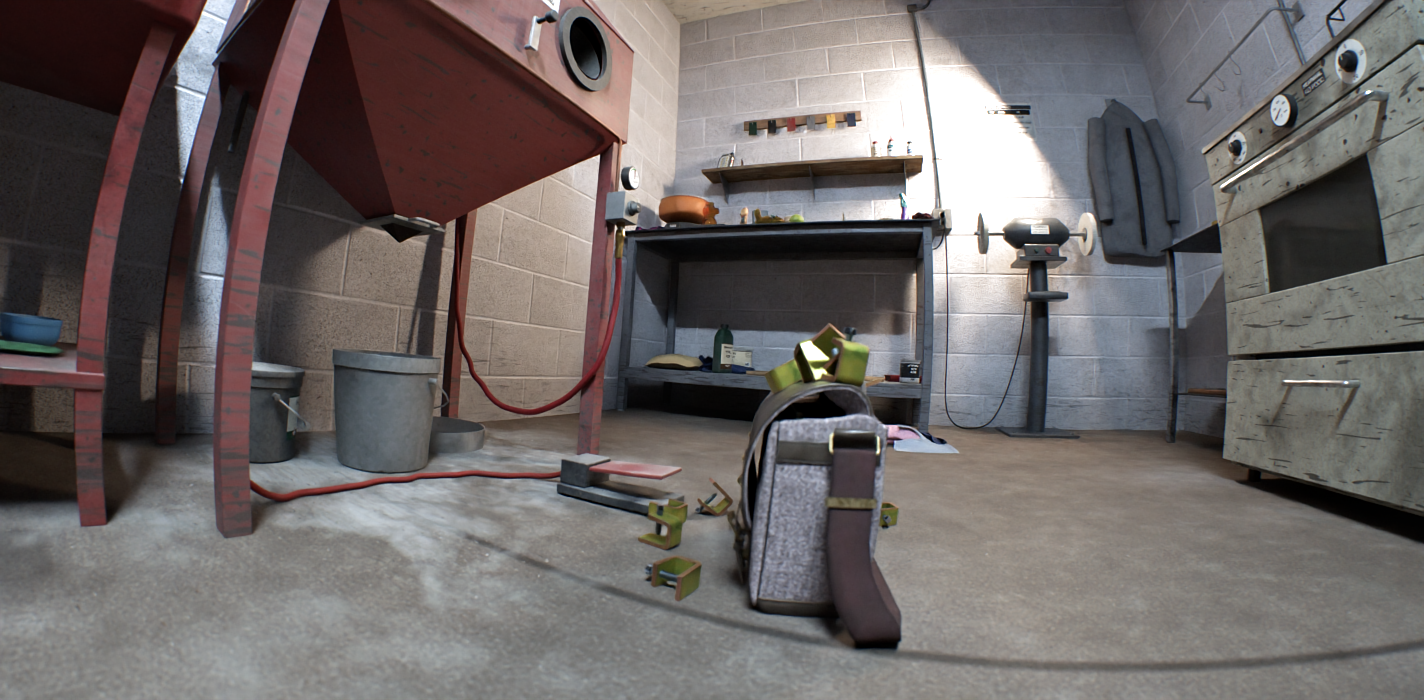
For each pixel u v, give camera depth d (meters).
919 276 2.240
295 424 0.868
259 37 0.713
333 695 0.264
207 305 0.900
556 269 2.072
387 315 1.362
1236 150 0.635
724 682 0.346
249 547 0.456
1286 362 0.501
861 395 0.468
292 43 0.526
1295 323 0.479
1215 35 1.031
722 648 0.402
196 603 0.314
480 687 0.316
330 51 0.687
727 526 0.777
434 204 1.001
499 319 1.785
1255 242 0.608
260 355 1.019
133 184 0.730
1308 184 0.425
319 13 0.553
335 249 1.206
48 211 0.573
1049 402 1.883
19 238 0.524
